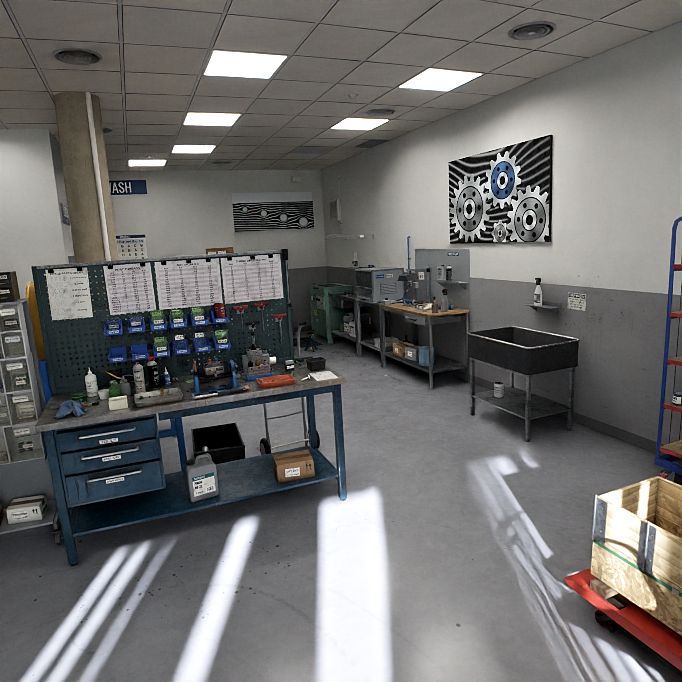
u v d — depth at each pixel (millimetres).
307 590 2672
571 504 3364
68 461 2856
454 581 2679
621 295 4159
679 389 3780
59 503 2875
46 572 2904
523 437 4523
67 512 2900
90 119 4375
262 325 3813
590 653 2145
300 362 3905
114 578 2834
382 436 4732
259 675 2138
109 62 3693
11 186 5474
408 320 6376
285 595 2641
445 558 2880
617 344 4254
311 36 3469
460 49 3850
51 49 3362
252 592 2676
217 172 9395
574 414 4790
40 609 2590
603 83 4043
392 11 3134
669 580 1966
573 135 4395
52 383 3353
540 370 4311
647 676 2003
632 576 2132
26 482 3336
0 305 2944
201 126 5913
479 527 3168
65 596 2690
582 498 3430
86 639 2374
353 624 2412
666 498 2378
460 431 4747
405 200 7223
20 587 2772
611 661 2094
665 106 3594
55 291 3279
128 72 3936
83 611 2569
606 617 2231
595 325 4444
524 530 3104
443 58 4048
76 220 4513
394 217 7583
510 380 5285
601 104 4089
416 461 4164
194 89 4506
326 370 3623
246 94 4751
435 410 5357
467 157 5759
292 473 3514
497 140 5305
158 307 3545
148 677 2145
